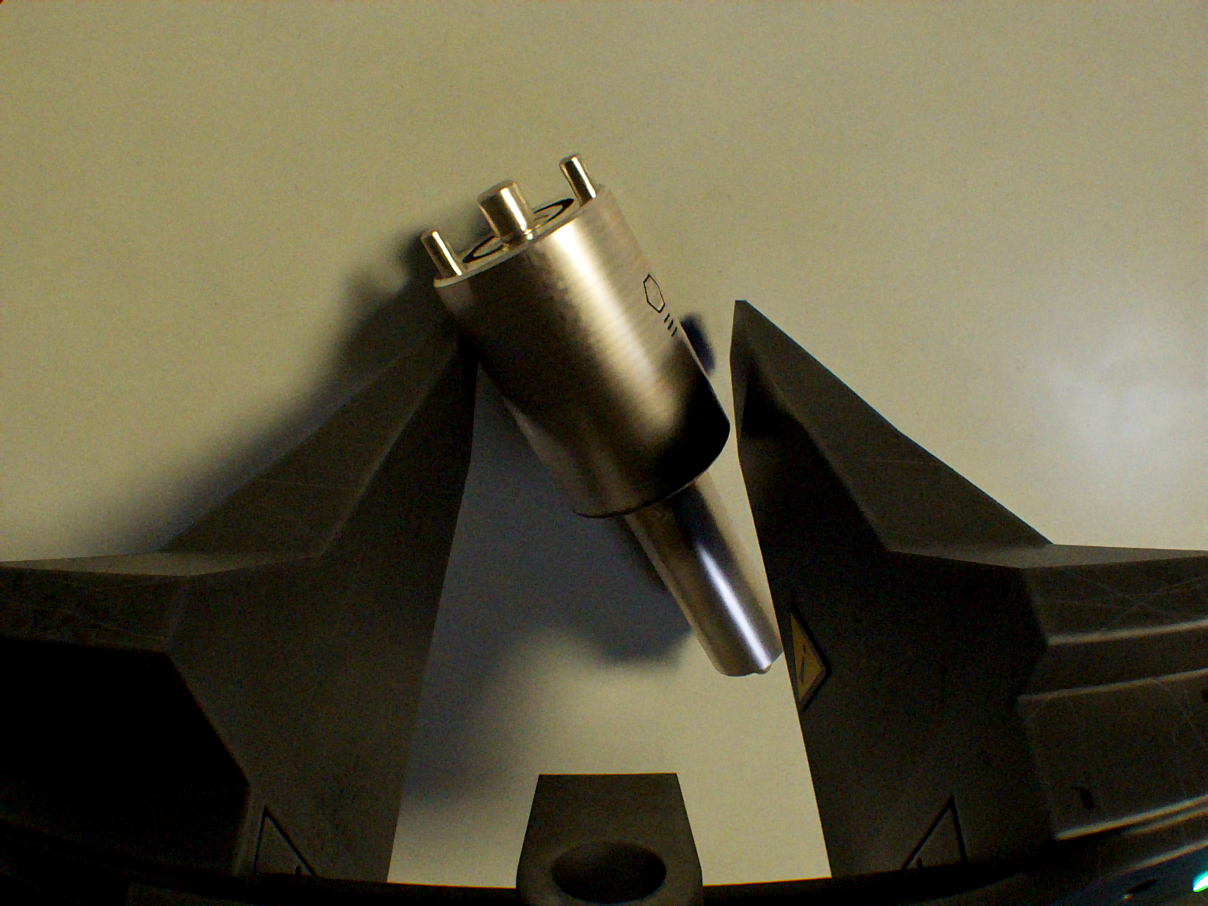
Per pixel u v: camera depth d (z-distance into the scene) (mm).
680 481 114
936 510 81
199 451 141
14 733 58
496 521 146
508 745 169
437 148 119
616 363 107
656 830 52
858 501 82
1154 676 54
